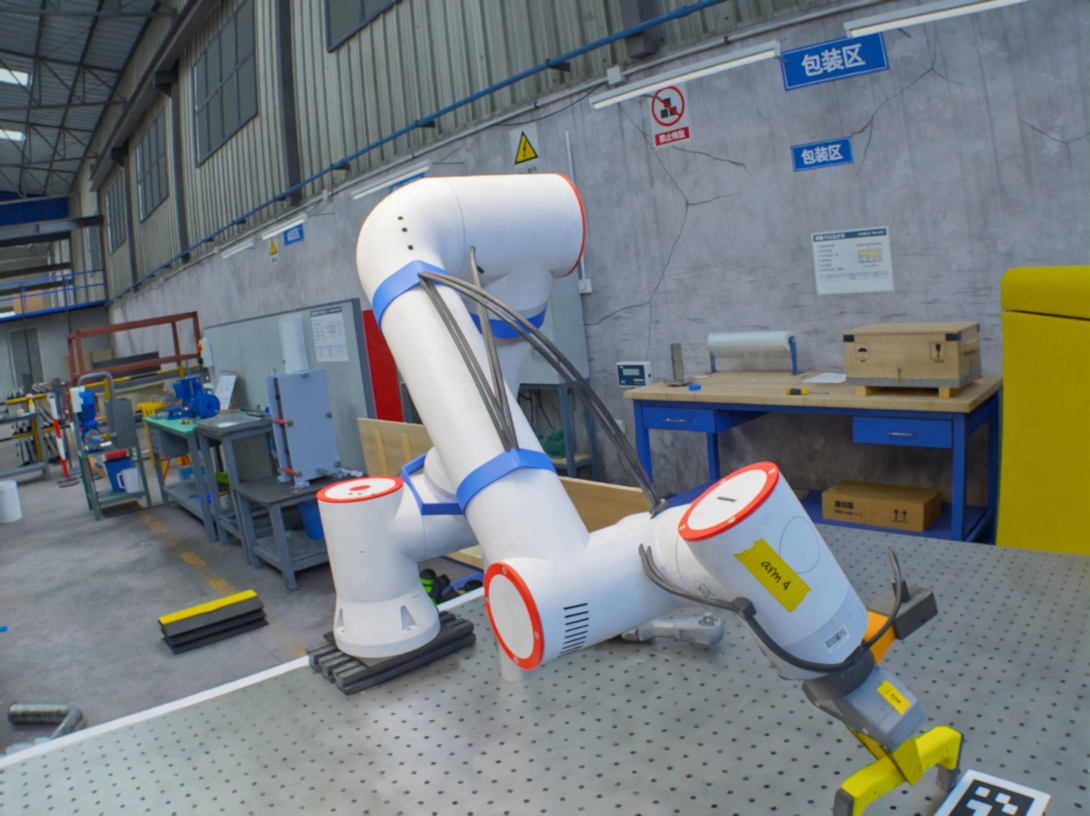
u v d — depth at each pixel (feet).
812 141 11.459
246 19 28.579
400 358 2.020
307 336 14.094
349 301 12.545
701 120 13.012
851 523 10.584
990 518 9.791
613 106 14.484
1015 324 6.546
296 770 2.318
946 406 8.399
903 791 1.813
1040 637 2.426
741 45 12.003
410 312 2.023
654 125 13.820
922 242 10.403
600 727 2.496
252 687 2.961
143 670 8.928
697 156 13.256
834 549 3.827
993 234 9.482
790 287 12.377
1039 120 8.507
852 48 10.468
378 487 3.106
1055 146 8.422
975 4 7.711
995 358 9.825
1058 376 5.723
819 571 1.492
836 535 4.026
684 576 1.644
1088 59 7.767
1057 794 1.598
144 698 8.115
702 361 14.105
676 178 13.718
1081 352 5.270
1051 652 2.298
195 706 2.776
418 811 2.078
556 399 17.428
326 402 12.746
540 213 2.414
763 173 12.305
